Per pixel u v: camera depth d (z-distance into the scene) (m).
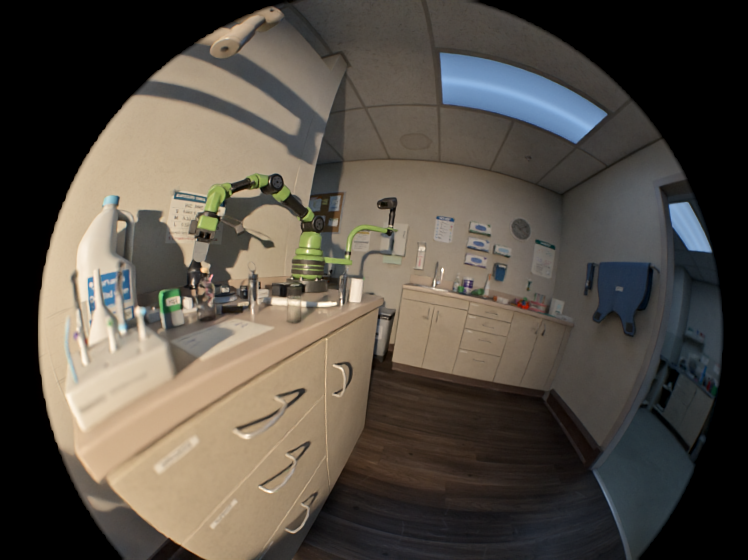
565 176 1.094
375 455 1.019
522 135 0.879
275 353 0.266
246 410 0.235
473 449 1.094
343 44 0.304
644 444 0.605
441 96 0.756
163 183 0.209
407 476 0.896
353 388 0.745
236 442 0.213
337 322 0.460
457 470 0.937
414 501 0.749
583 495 0.545
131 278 0.165
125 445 0.053
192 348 0.193
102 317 0.088
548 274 1.806
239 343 0.238
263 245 0.663
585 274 1.234
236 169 0.412
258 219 0.595
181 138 0.176
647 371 0.465
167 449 0.106
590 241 1.106
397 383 1.826
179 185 0.259
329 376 0.509
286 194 0.532
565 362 1.458
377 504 0.722
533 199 1.613
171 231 0.297
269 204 0.617
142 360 0.094
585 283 1.154
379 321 2.076
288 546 0.337
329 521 0.603
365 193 2.113
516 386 1.781
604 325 0.968
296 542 0.386
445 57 0.364
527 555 0.358
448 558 0.450
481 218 1.873
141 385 0.092
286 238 0.778
